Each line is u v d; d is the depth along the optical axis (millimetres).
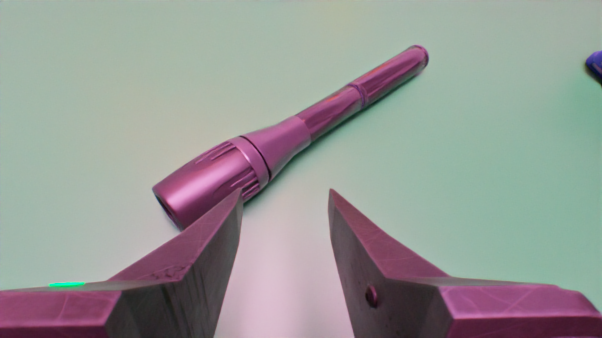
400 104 228
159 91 201
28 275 139
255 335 141
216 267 94
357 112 218
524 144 226
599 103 263
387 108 224
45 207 155
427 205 188
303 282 155
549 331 51
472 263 174
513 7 323
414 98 233
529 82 263
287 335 143
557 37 306
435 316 54
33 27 213
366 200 184
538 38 300
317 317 148
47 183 161
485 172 207
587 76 280
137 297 54
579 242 191
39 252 145
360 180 190
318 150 197
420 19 287
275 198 176
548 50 292
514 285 54
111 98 193
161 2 245
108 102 191
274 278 154
